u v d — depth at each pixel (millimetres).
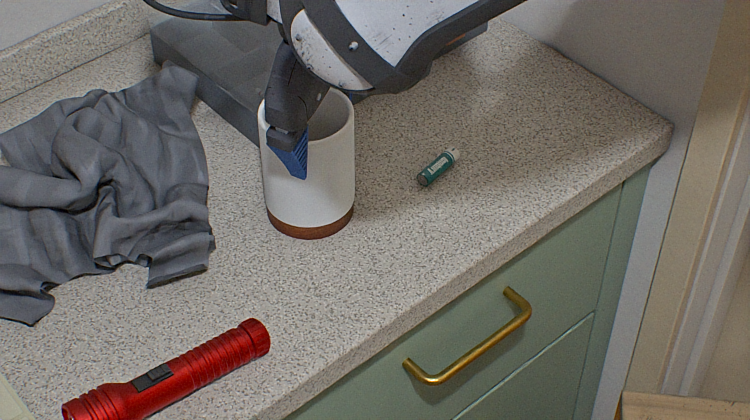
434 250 1014
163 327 953
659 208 1217
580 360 1360
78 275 992
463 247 1017
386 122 1133
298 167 926
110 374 919
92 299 974
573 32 1189
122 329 951
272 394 907
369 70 663
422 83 1176
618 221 1210
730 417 1013
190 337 946
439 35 634
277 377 918
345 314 963
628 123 1134
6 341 942
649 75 1135
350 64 661
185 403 900
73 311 964
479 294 1082
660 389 1363
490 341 1068
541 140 1116
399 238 1024
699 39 1065
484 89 1169
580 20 1172
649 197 1220
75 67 1188
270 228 1032
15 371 921
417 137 1118
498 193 1065
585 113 1144
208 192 1064
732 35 1014
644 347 1326
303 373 921
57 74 1177
